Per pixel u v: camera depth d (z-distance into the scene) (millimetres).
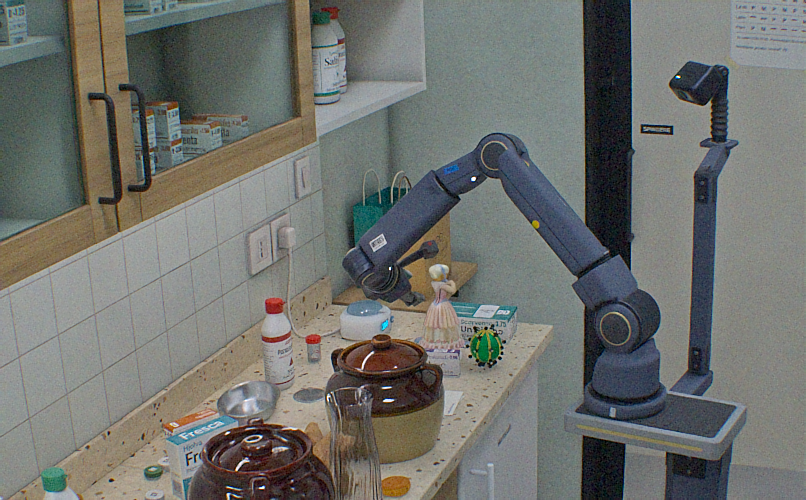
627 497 3189
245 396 2159
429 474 1857
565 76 2739
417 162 2948
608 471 3190
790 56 2681
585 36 2688
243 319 2309
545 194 1768
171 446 1776
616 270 1766
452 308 2293
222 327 2233
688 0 2737
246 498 1506
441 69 2851
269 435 1644
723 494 1769
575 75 2729
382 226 1886
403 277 2016
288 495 1518
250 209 2303
